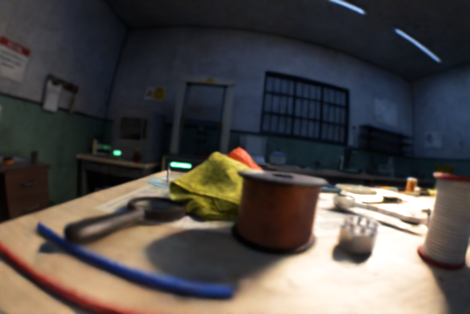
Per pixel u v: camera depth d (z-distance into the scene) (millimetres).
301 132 2600
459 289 54
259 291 114
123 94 2350
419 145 2486
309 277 132
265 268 146
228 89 2092
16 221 93
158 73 2377
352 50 2394
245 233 196
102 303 63
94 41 1657
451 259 91
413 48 1709
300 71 2496
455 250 90
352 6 1445
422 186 2017
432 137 2161
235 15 2104
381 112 2585
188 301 95
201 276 125
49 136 1290
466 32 750
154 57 2366
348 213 331
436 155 2063
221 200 273
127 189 336
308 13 1844
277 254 170
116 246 137
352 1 1407
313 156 2530
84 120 1863
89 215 180
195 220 241
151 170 2005
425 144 2328
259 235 183
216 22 2288
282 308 96
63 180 1551
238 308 95
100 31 1695
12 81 668
